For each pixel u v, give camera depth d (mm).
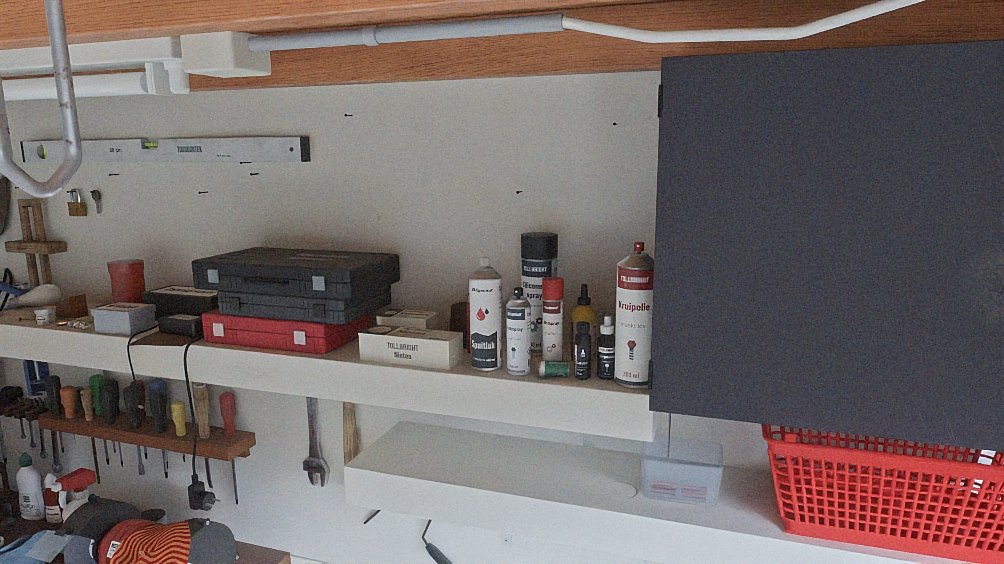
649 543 1051
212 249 1504
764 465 1188
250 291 1244
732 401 886
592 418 1043
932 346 795
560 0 573
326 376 1196
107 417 1612
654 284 890
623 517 1057
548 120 1197
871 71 762
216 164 1455
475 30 643
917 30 949
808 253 821
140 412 1631
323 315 1195
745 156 823
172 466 1678
